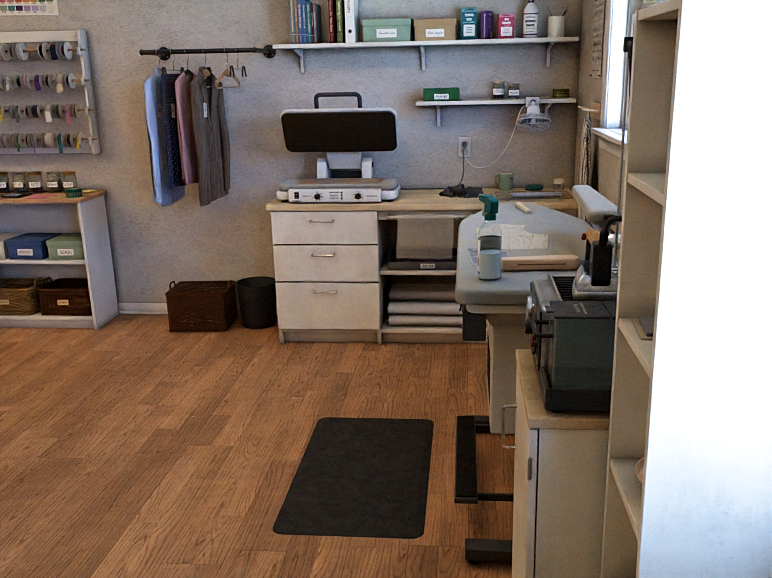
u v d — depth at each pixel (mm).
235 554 2448
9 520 2669
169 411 3506
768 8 1051
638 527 1329
